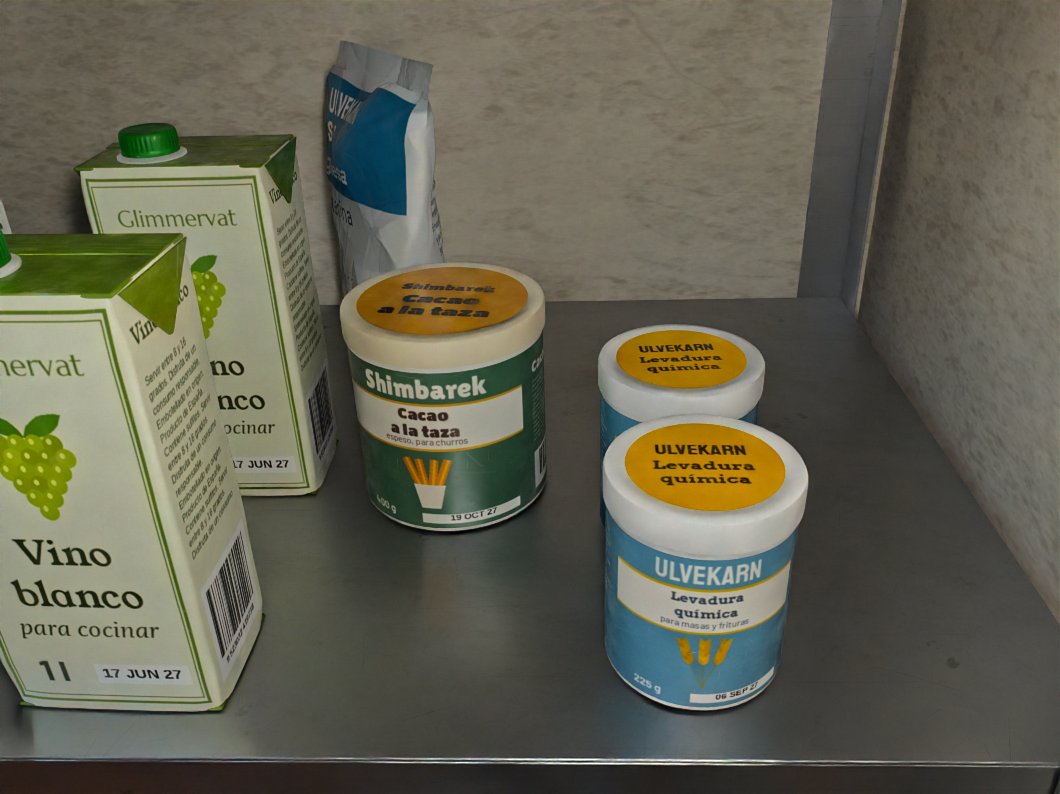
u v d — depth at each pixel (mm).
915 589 432
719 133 679
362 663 402
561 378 628
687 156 688
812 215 704
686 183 698
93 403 309
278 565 462
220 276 451
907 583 436
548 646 407
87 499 329
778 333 679
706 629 350
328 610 432
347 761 359
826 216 704
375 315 455
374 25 651
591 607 428
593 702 379
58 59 669
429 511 474
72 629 360
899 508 488
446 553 466
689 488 345
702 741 360
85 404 310
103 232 443
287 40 657
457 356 430
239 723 375
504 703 380
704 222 712
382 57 537
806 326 688
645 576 349
